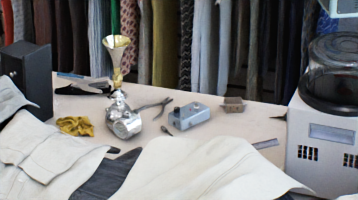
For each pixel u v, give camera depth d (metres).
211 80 4.059
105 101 3.117
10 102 2.699
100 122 3.010
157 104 3.086
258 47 3.949
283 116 3.001
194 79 3.880
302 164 2.624
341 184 2.608
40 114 2.991
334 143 2.562
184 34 3.924
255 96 3.975
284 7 3.774
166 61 4.148
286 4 3.787
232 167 2.436
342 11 2.932
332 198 2.637
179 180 2.440
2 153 2.488
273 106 3.075
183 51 3.956
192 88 3.900
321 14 3.601
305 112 2.553
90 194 2.430
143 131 2.963
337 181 2.608
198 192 2.378
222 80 3.920
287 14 3.888
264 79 4.367
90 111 3.067
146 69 4.096
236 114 3.038
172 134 2.946
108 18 4.067
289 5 3.928
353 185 2.596
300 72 3.844
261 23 3.988
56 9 4.035
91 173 2.488
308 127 2.566
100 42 4.012
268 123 2.991
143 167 2.506
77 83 3.132
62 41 4.134
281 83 3.931
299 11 3.850
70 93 3.151
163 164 2.514
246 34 4.003
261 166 2.459
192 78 3.879
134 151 2.619
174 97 3.132
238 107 3.036
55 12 4.109
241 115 3.033
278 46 3.795
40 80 2.948
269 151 2.860
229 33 3.918
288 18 3.949
